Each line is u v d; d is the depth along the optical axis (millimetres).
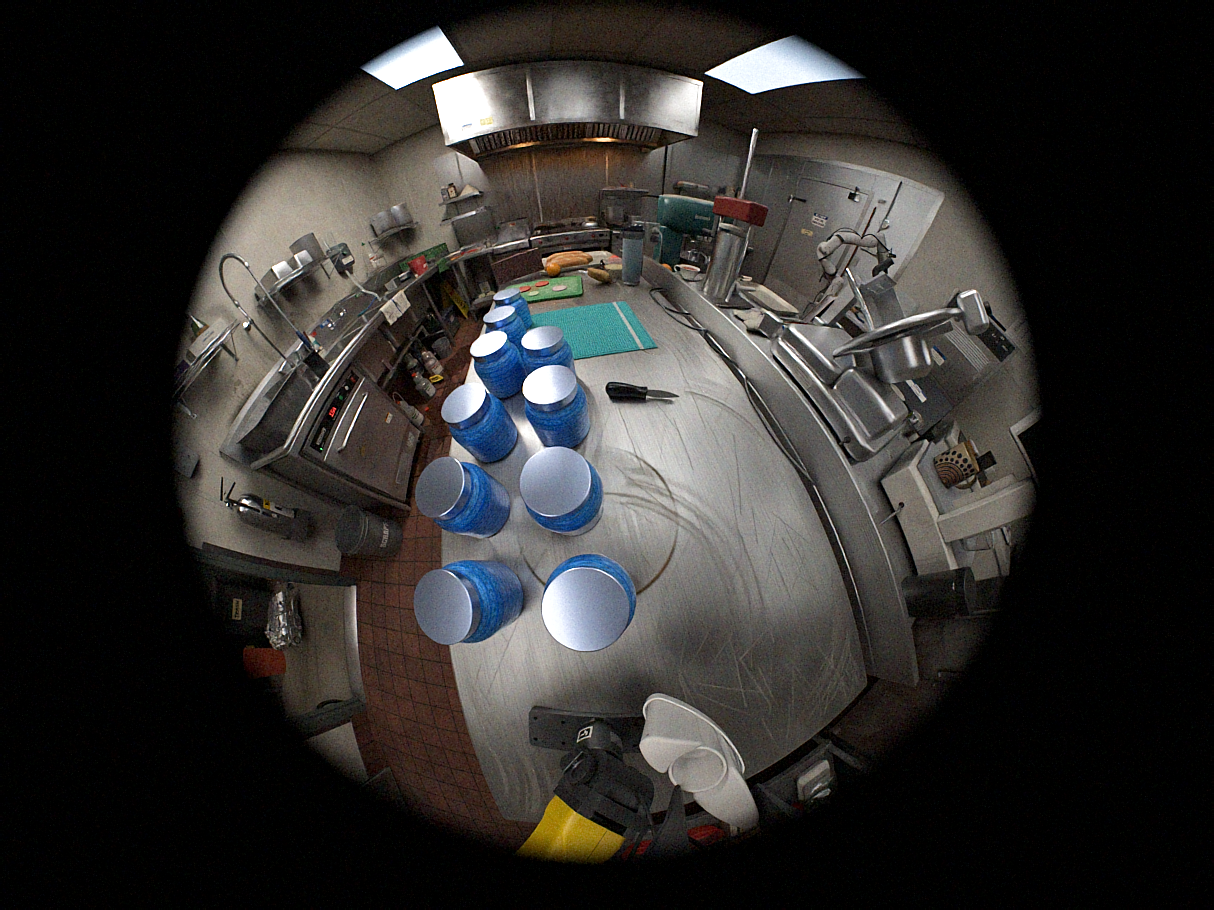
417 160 872
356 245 900
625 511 322
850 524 234
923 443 243
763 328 505
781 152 939
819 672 132
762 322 502
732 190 1757
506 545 290
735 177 1680
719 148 1338
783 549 267
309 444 470
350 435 700
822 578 225
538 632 221
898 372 213
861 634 150
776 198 1418
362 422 825
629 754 107
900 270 619
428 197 1299
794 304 1943
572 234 1819
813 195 998
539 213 1964
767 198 1527
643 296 737
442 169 1098
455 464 235
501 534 299
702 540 291
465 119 489
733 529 296
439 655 643
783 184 1216
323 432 555
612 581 170
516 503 329
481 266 2328
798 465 338
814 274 1511
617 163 1567
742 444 382
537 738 116
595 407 435
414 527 1057
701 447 381
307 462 453
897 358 208
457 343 2191
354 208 697
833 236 684
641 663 196
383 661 516
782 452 368
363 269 1076
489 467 364
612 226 1954
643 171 1679
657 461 368
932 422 510
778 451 370
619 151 1432
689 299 630
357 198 672
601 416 423
